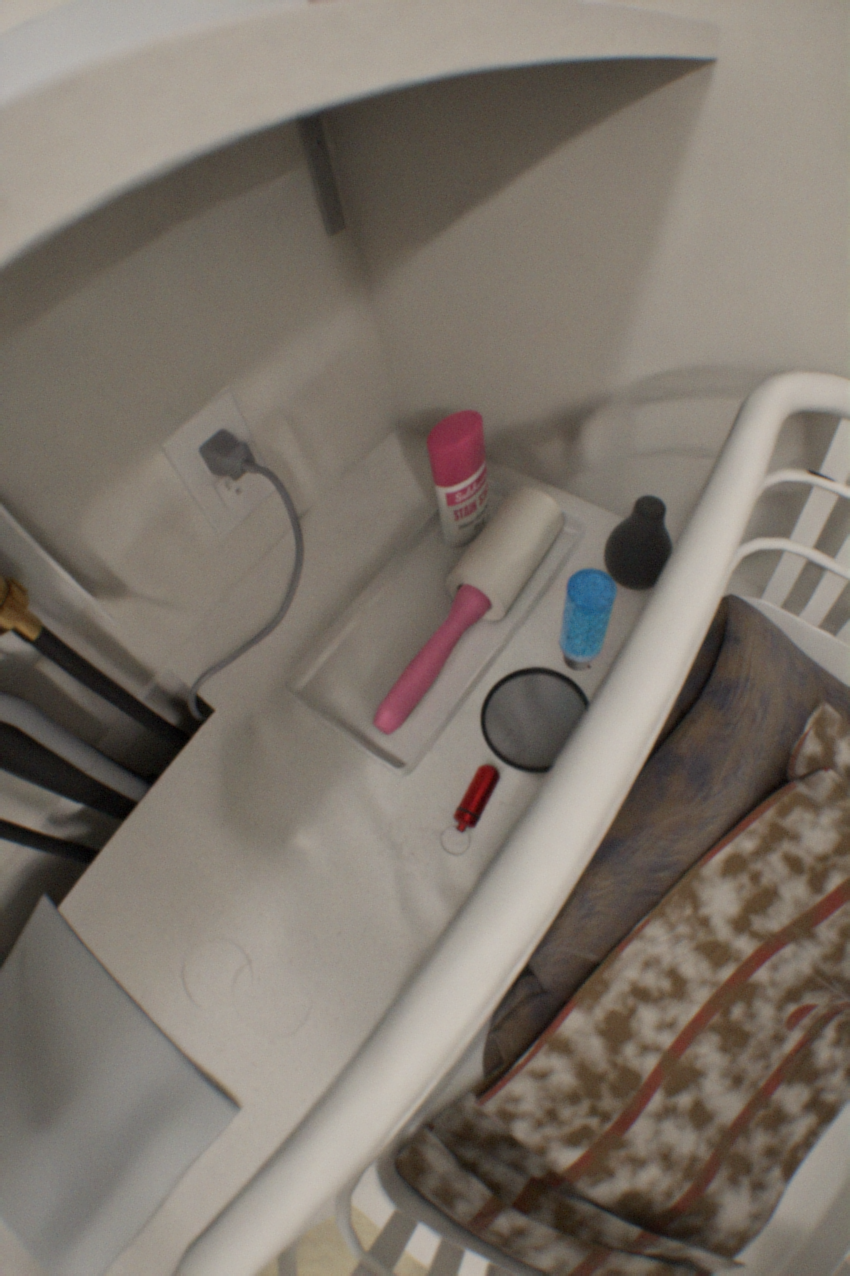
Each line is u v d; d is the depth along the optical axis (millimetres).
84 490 325
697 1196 200
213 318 336
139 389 321
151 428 345
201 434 378
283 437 455
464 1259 215
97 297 260
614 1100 242
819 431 289
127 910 359
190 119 51
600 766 149
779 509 358
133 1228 217
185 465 381
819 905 257
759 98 157
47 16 58
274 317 377
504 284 355
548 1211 206
